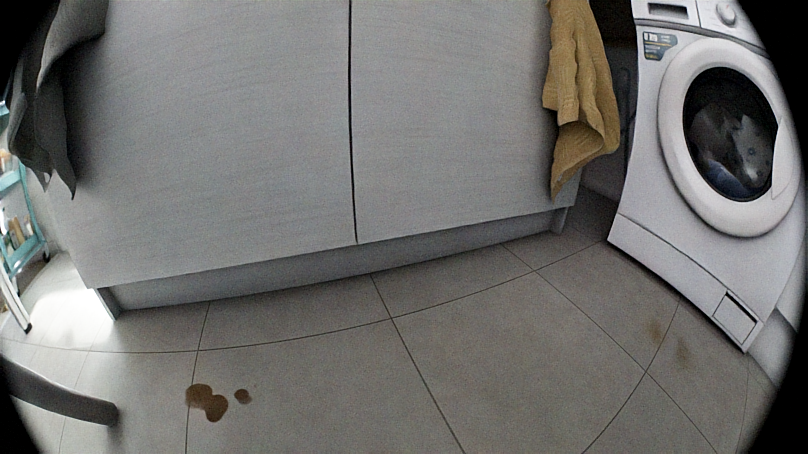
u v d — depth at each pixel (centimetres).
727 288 18.4
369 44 26.4
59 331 16.3
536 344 32.4
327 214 35.5
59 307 21.3
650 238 42.7
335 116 29.7
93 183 17.4
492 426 22.1
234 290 40.4
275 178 30.5
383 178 36.1
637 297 37.4
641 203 44.3
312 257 43.5
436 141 36.2
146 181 22.4
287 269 42.7
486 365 30.3
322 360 31.2
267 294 42.4
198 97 21.5
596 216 77.2
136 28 11.6
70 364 13.1
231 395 23.8
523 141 41.9
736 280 15.7
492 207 46.3
